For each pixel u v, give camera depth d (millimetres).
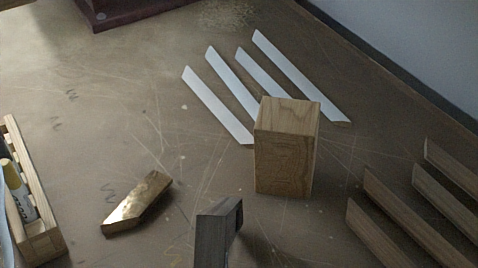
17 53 889
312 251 586
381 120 741
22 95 805
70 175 680
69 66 857
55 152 712
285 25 930
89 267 578
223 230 417
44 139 731
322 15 1065
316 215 622
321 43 886
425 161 681
